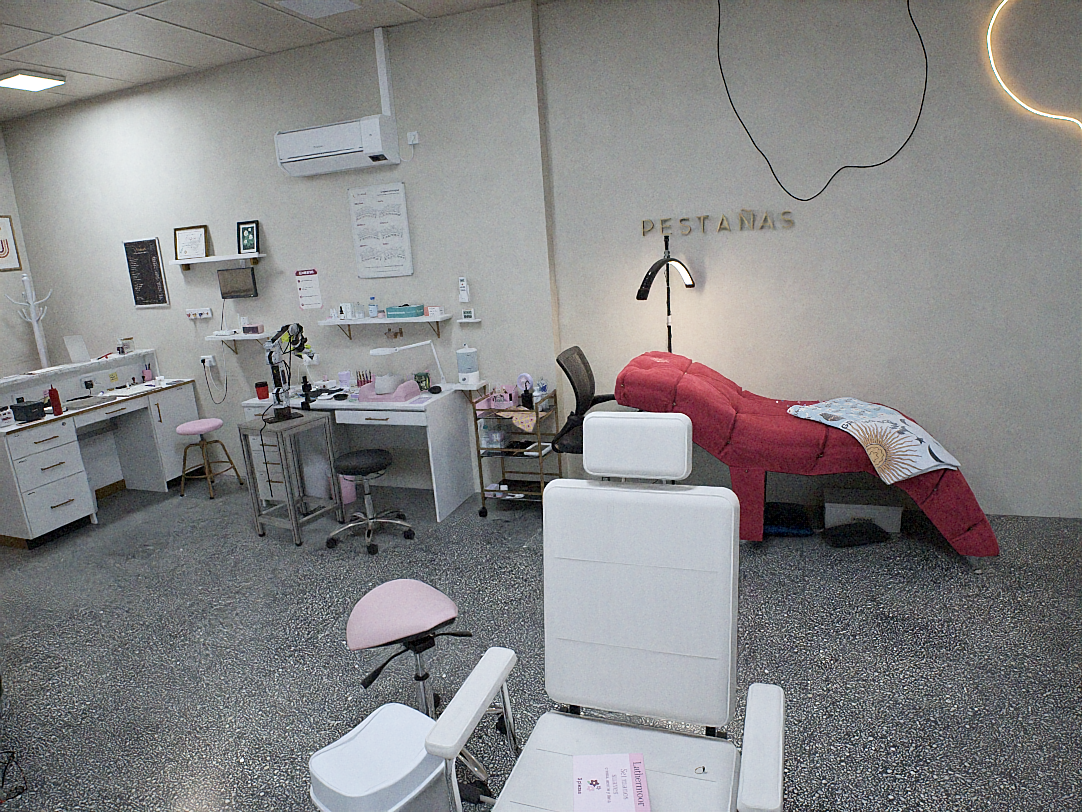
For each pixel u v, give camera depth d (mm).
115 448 5137
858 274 3646
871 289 3643
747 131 3639
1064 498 3570
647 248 3988
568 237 4127
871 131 3452
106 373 5055
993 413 3590
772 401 3782
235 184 4687
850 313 3709
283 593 3414
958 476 3041
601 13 3739
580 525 1561
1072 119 3131
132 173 4974
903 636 2689
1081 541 3312
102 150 5019
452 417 4331
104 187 5101
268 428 3834
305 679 2695
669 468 1479
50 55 3859
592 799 1296
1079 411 3444
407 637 1950
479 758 2216
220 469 5417
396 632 1960
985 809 1839
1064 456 3520
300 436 4412
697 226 3863
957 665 2478
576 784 1337
